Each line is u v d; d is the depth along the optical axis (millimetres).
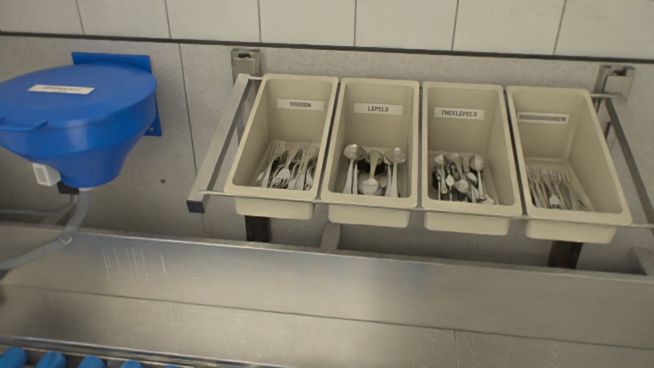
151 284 1279
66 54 1204
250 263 1205
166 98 1226
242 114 1192
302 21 1109
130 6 1141
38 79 1071
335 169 983
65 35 1180
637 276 1104
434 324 1223
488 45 1083
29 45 1205
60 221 1348
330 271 1186
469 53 1083
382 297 1203
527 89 1058
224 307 1282
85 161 1002
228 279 1238
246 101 1194
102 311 1268
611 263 1289
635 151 937
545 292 1137
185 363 1168
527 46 1074
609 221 824
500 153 990
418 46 1103
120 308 1277
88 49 1191
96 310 1271
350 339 1197
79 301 1297
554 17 1040
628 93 1056
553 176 1055
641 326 1148
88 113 942
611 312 1140
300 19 1108
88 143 962
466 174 1011
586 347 1180
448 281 1156
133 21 1157
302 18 1106
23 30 1202
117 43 1175
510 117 1041
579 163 1037
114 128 980
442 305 1192
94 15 1162
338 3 1081
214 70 1176
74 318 1248
